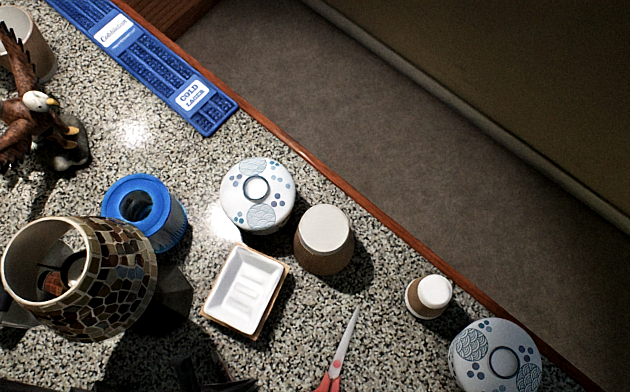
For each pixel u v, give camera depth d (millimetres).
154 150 840
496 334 641
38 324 748
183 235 790
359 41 2130
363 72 2093
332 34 2159
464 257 1827
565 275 1796
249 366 723
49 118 735
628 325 1735
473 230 1859
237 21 2193
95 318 483
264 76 2098
